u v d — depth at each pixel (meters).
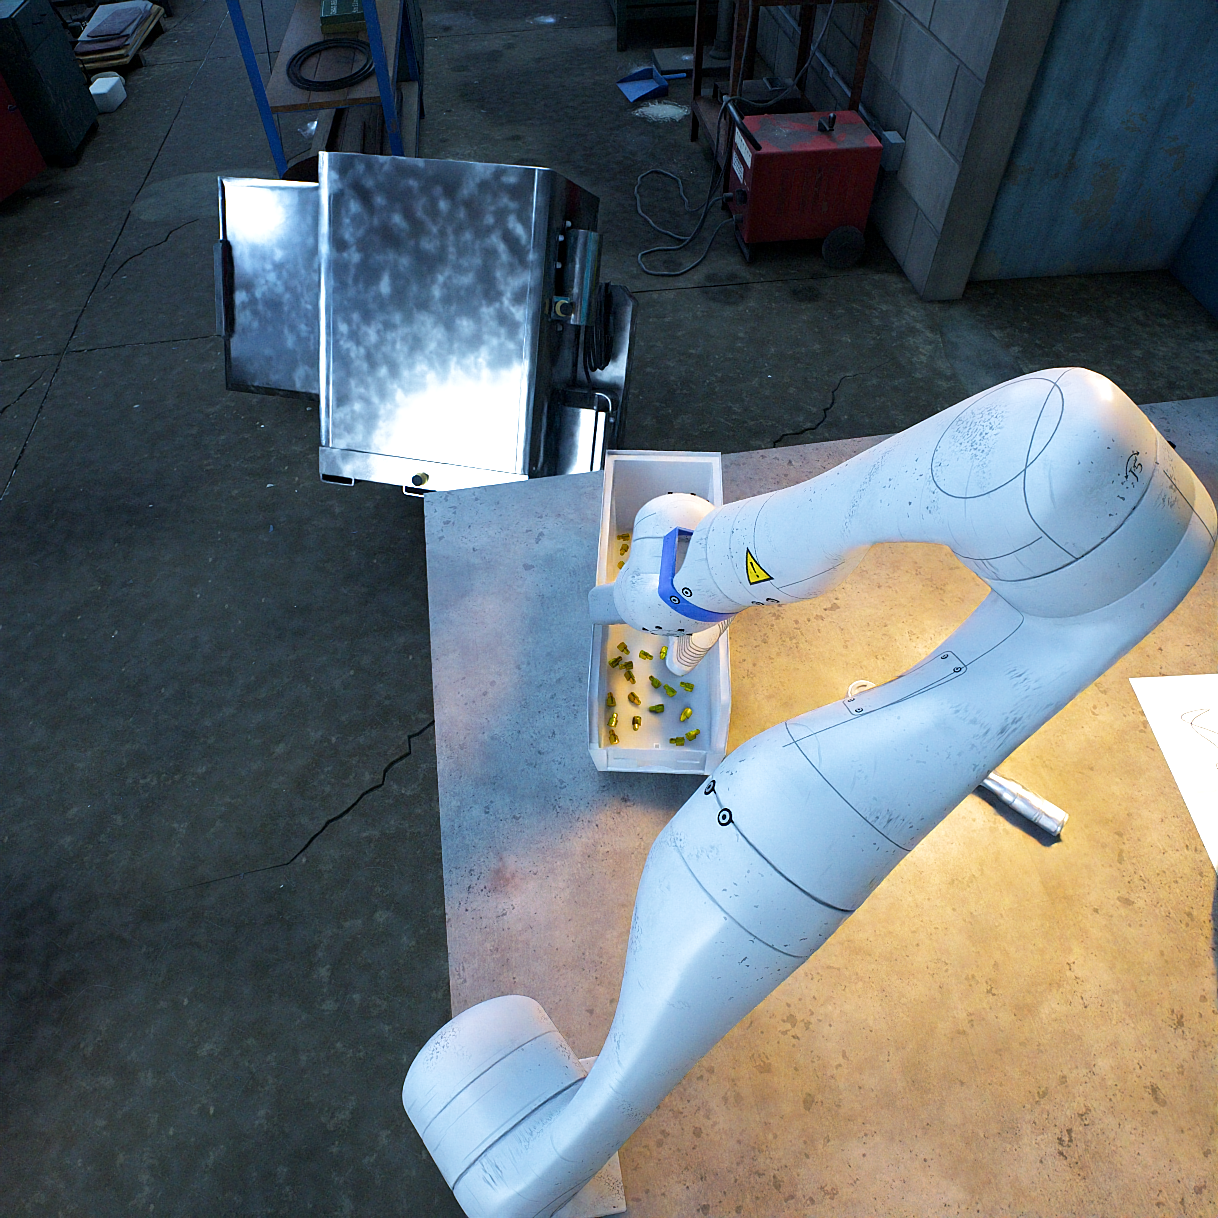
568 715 0.950
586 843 0.859
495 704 0.960
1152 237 2.904
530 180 1.694
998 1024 0.747
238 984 1.568
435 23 4.640
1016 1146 0.688
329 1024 1.525
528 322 1.792
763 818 0.364
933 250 2.757
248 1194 1.360
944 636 1.008
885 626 1.018
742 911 0.365
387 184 1.749
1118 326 2.800
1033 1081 0.718
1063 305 2.874
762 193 2.790
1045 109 2.496
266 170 3.567
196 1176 1.376
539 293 1.767
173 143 3.769
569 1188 0.410
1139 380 2.623
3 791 1.813
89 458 2.467
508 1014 0.453
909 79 2.755
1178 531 0.320
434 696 0.967
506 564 1.085
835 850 0.355
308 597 2.133
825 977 0.776
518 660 0.996
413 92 3.678
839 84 3.330
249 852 1.727
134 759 1.859
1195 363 2.677
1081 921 0.801
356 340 1.876
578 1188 0.421
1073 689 0.349
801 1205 0.667
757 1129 0.701
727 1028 0.393
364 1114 1.435
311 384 2.412
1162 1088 0.710
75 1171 1.377
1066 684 0.349
